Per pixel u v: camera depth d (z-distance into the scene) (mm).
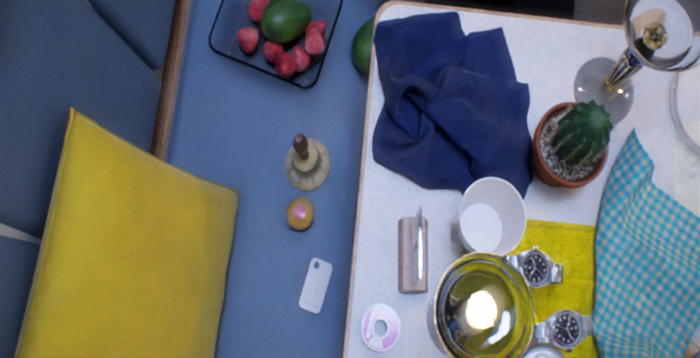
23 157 772
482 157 800
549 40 869
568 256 813
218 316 1027
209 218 989
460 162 834
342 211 1114
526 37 870
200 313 969
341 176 1126
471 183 820
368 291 810
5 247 755
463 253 816
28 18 761
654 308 798
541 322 799
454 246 819
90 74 904
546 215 824
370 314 786
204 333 984
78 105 880
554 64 862
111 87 964
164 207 900
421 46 854
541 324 742
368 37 1096
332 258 1099
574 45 867
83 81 887
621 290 795
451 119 818
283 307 1085
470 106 828
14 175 758
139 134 1066
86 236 800
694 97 850
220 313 1038
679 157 835
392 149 840
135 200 851
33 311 777
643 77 857
